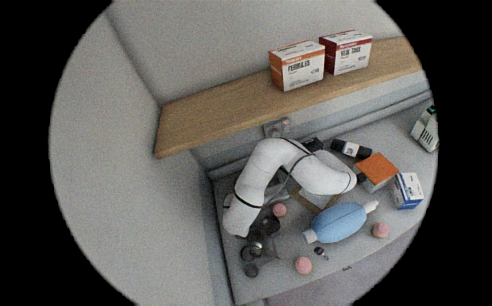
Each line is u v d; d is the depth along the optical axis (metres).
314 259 0.605
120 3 0.379
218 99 0.548
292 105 0.439
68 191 0.182
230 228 0.456
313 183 0.386
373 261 1.153
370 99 0.888
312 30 0.571
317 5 0.514
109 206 0.246
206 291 0.430
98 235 0.203
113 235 0.230
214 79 0.611
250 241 0.707
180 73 0.566
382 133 0.926
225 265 0.675
